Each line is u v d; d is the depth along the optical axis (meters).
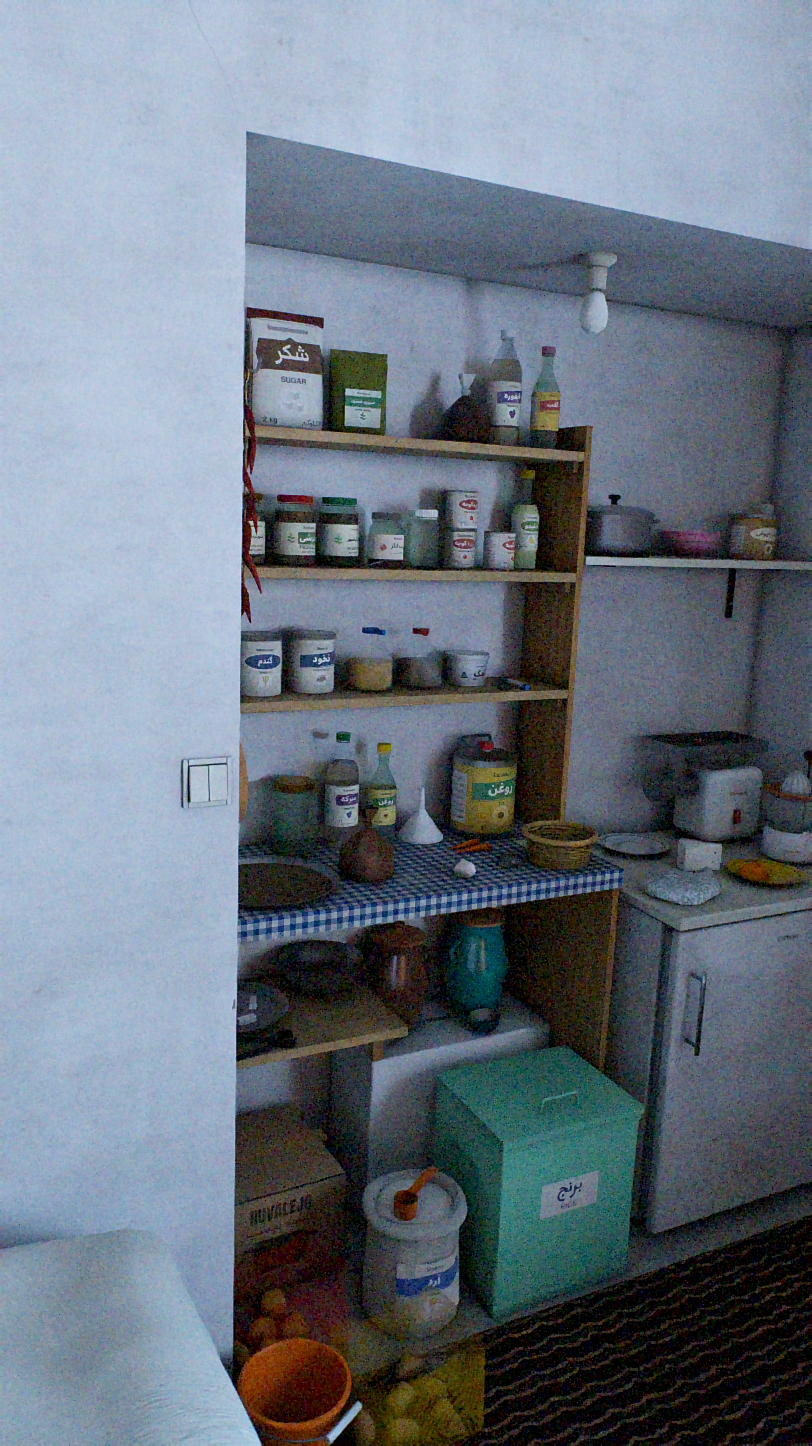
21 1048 1.700
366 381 2.295
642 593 2.906
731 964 2.473
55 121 1.478
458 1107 2.392
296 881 2.252
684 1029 2.443
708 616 3.028
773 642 3.068
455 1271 2.255
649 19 1.864
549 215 1.964
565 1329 2.281
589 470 2.493
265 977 2.592
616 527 2.585
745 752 2.899
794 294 2.524
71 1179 1.780
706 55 1.930
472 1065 2.524
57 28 1.458
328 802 2.500
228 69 1.567
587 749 2.921
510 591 2.715
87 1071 1.757
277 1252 2.269
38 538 1.569
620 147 1.885
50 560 1.582
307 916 2.102
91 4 1.471
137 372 1.588
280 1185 2.327
